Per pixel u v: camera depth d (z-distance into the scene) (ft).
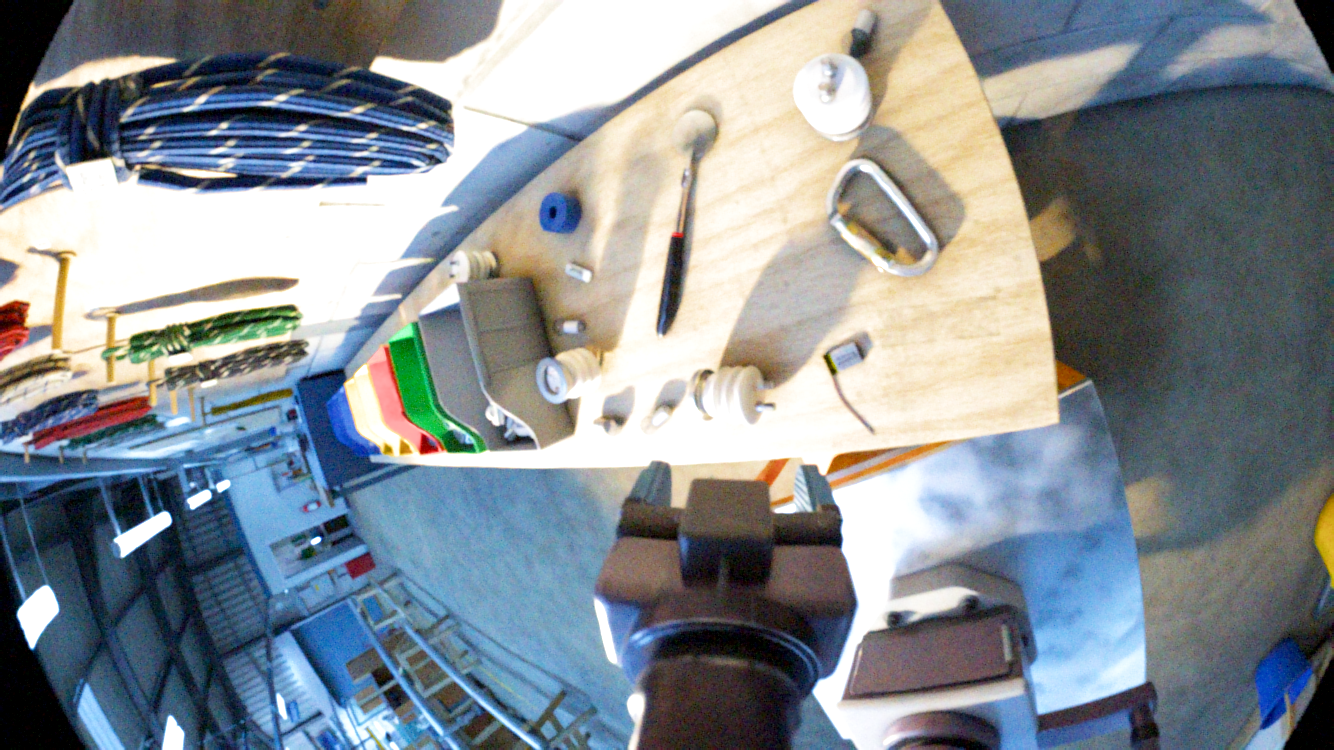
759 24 1.023
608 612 0.400
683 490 4.605
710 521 0.409
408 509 11.803
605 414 1.646
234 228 0.897
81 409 0.708
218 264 1.011
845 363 1.070
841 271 1.037
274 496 17.834
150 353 0.876
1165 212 1.618
